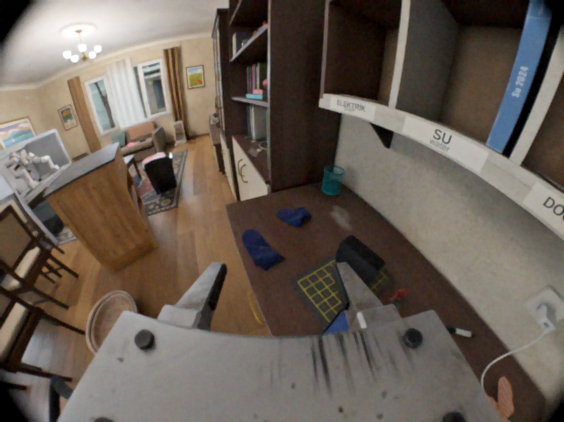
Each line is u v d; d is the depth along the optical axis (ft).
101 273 3.394
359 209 2.107
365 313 0.202
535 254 0.508
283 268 1.464
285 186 2.569
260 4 1.715
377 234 1.780
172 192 6.768
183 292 3.524
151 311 2.985
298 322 1.105
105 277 3.335
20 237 1.359
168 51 8.017
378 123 0.963
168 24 5.413
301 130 2.117
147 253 4.253
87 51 4.052
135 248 3.903
